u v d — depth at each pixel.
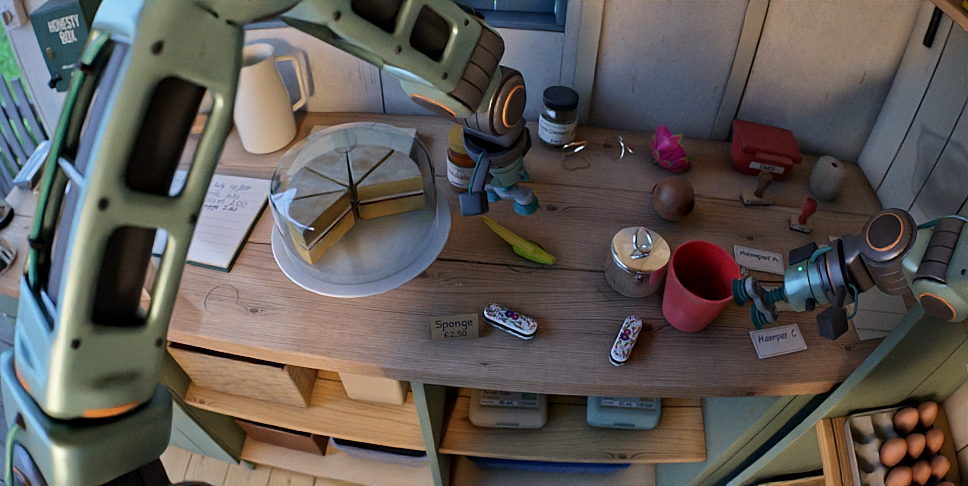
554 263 0.800
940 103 0.687
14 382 0.194
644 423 0.984
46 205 0.213
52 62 0.857
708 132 1.025
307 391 1.043
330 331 0.710
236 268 0.784
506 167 0.591
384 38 0.318
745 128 0.939
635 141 1.017
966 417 0.543
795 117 0.962
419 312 0.736
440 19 0.385
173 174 0.234
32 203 0.892
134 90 0.182
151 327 0.232
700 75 0.933
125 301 0.224
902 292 0.395
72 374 0.191
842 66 0.853
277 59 0.913
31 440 0.189
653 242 0.730
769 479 0.850
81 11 0.770
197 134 1.022
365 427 1.023
